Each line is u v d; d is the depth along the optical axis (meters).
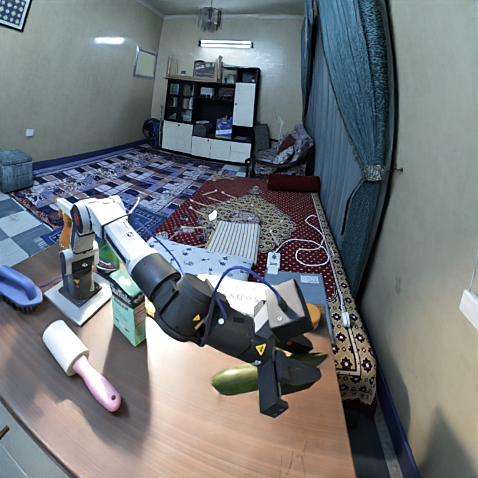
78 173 2.309
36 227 1.093
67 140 2.592
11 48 1.845
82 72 2.969
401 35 0.913
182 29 5.203
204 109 4.623
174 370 0.197
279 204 1.610
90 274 0.345
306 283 0.693
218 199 1.661
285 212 1.465
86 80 3.047
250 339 0.143
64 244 0.428
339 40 1.388
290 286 0.191
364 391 0.242
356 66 1.114
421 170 0.622
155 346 0.241
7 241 0.834
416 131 0.714
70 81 2.735
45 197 1.533
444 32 0.588
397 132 0.871
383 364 0.352
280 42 4.626
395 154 0.850
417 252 0.483
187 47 5.065
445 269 0.340
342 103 1.351
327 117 2.209
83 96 2.973
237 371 0.136
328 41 1.794
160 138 4.421
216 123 4.498
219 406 0.142
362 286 0.739
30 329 0.191
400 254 0.569
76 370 0.147
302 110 4.166
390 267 0.595
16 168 1.474
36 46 2.184
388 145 0.833
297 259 0.888
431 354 0.235
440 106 0.585
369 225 0.739
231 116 4.467
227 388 0.118
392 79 0.897
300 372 0.118
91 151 3.032
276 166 2.476
